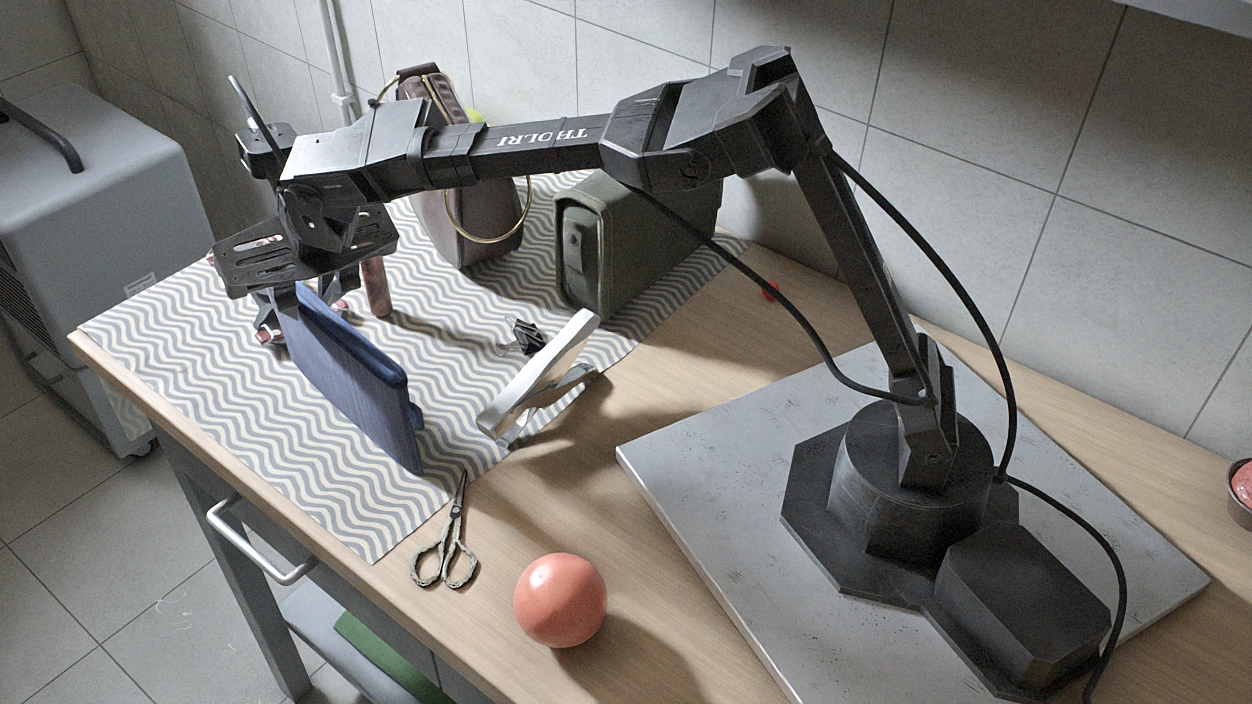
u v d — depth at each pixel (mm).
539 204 1225
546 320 1062
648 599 808
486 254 1092
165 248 1725
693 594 812
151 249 1703
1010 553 759
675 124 623
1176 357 916
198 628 1670
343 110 1573
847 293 1107
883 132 985
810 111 620
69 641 1646
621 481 900
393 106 707
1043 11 821
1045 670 700
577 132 653
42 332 1677
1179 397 936
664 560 836
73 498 1870
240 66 1753
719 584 798
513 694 744
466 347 1028
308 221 752
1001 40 857
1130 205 864
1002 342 1033
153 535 1810
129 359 1006
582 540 850
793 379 976
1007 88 878
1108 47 803
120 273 1675
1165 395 945
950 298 1045
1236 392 896
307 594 1494
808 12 964
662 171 606
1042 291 969
